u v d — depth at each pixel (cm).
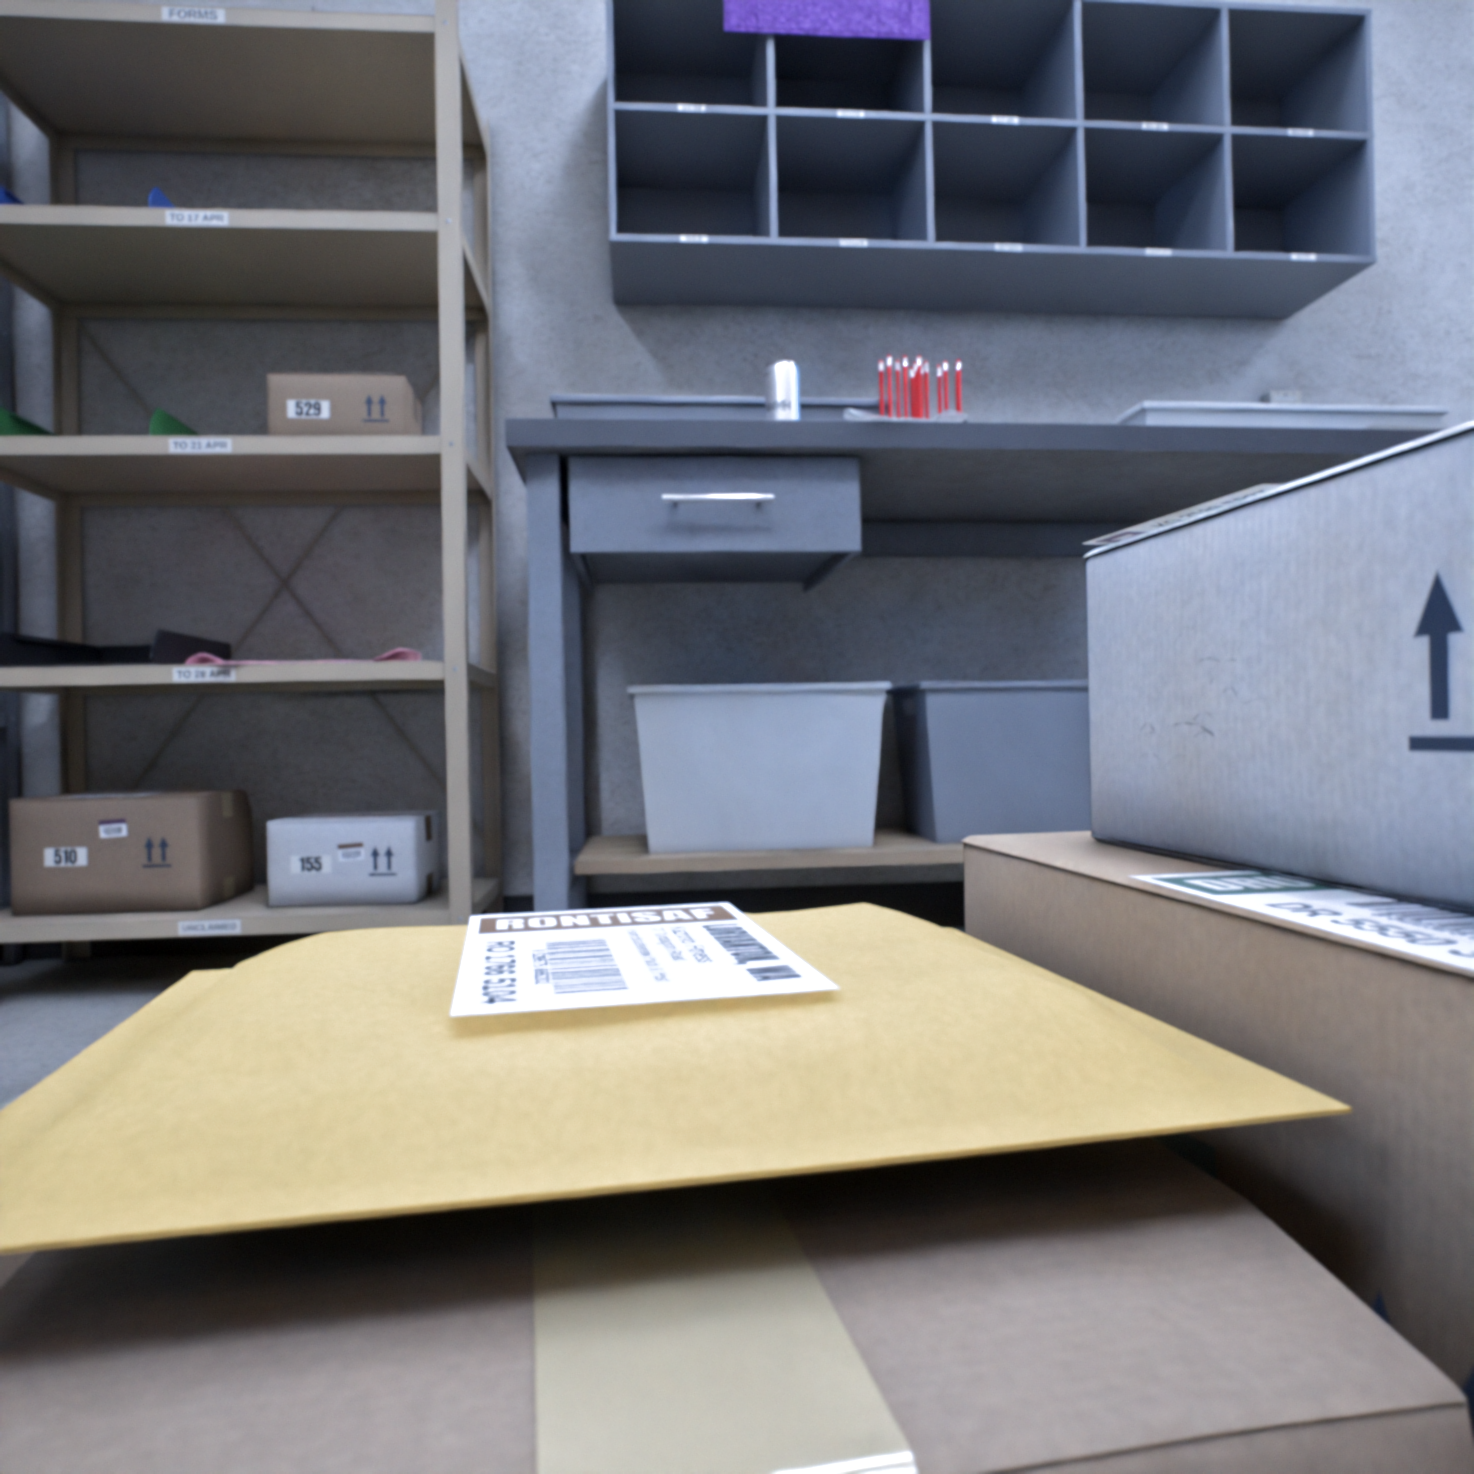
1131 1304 17.8
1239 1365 16.1
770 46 200.5
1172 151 215.6
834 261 208.7
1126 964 31.7
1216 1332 17.1
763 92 207.3
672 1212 21.4
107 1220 16.9
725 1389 15.6
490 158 225.5
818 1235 20.4
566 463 172.7
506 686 226.4
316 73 198.5
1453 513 23.9
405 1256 19.9
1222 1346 16.6
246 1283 19.0
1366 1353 16.8
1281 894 27.4
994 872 41.3
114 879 186.5
